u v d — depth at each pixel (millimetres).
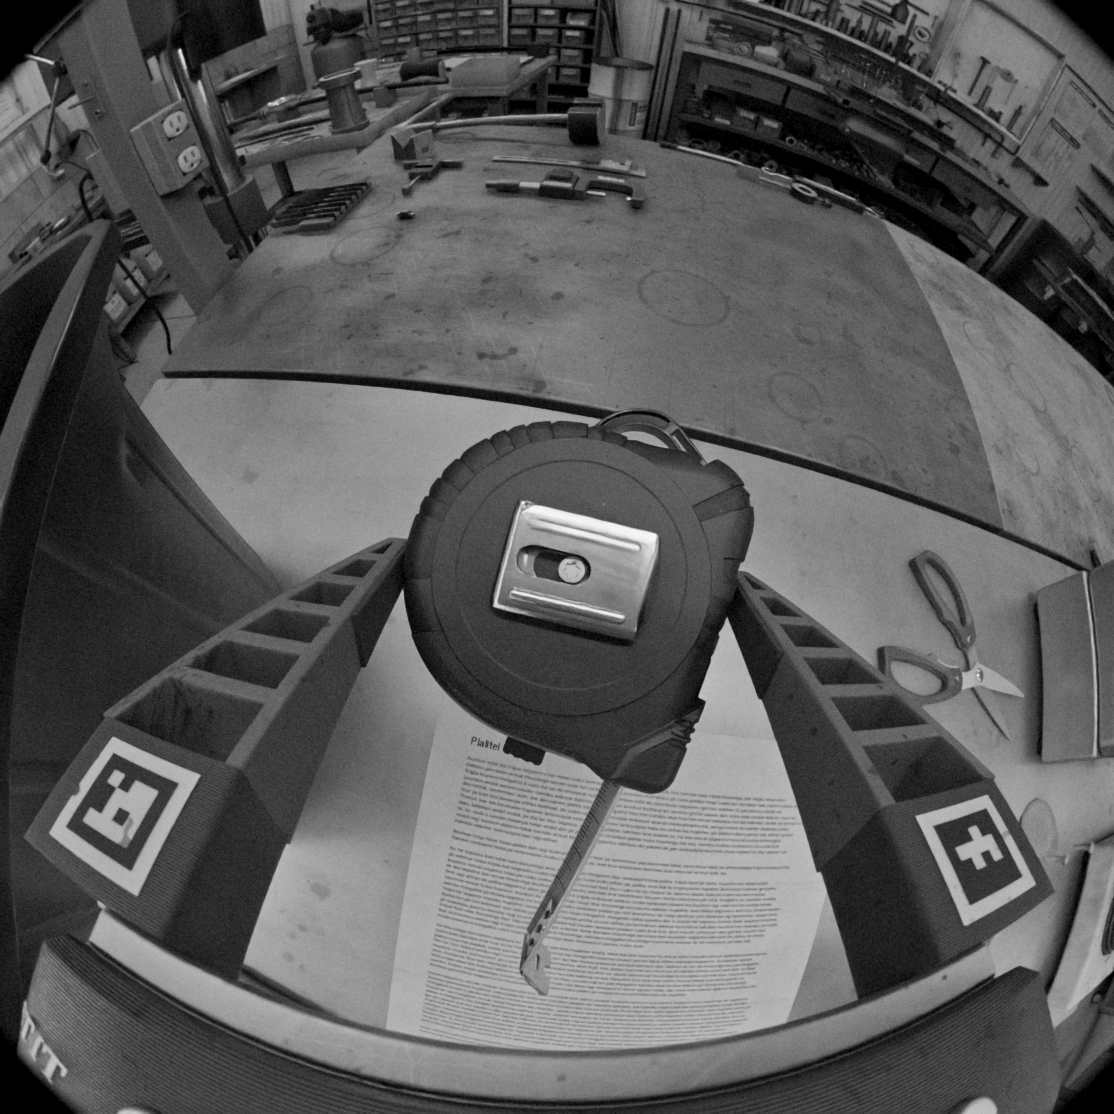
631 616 82
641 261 449
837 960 225
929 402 416
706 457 360
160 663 109
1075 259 1450
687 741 83
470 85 866
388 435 351
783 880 252
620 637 82
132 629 95
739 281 451
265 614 67
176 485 145
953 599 332
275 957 207
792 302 448
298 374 377
